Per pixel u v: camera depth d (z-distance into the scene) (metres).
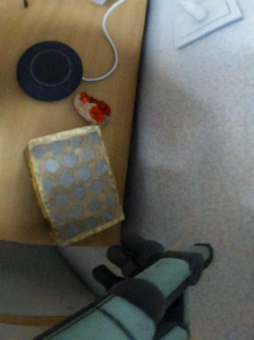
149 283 0.067
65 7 0.254
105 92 0.291
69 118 0.261
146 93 0.320
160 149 0.271
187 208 0.216
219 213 0.182
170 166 0.250
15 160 0.221
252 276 0.135
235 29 0.182
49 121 0.246
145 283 0.066
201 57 0.228
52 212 0.187
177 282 0.073
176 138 0.249
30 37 0.227
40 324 0.195
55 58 0.239
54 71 0.239
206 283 0.173
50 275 0.380
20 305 0.227
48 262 0.455
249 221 0.153
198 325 0.161
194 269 0.084
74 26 0.264
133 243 0.131
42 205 0.185
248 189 0.160
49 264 0.444
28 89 0.221
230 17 0.178
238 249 0.155
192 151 0.224
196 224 0.202
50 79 0.236
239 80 0.179
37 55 0.225
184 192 0.224
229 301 0.145
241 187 0.167
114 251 0.143
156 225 0.252
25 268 0.379
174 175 0.242
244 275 0.142
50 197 0.187
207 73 0.218
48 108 0.245
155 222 0.255
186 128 0.237
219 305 0.152
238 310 0.133
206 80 0.218
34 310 0.227
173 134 0.254
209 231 0.187
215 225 0.183
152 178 0.275
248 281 0.137
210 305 0.160
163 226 0.241
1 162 0.211
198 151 0.217
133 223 0.292
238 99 0.180
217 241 0.176
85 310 0.053
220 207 0.182
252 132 0.164
